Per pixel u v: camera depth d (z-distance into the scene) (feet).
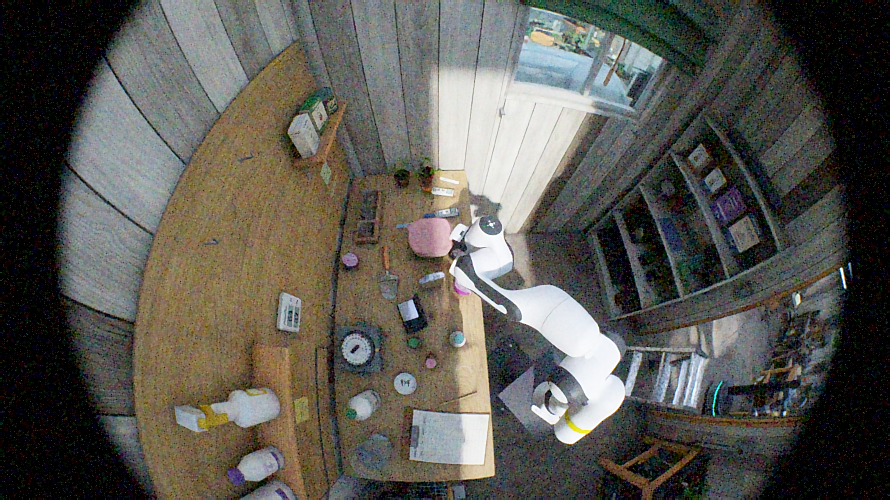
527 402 2.791
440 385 2.448
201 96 0.675
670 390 4.507
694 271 3.251
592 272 6.227
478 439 2.149
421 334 2.702
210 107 0.781
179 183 0.641
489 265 2.053
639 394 4.590
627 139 3.242
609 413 1.234
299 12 1.284
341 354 2.349
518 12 1.616
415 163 3.801
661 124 2.772
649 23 1.189
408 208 3.445
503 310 1.732
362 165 3.687
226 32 0.645
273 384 1.079
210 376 0.715
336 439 2.062
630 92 4.236
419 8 1.571
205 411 0.487
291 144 1.798
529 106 2.825
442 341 2.680
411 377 2.452
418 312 2.766
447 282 3.000
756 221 1.608
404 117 2.914
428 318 2.792
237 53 0.836
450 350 2.637
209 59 0.616
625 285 5.668
